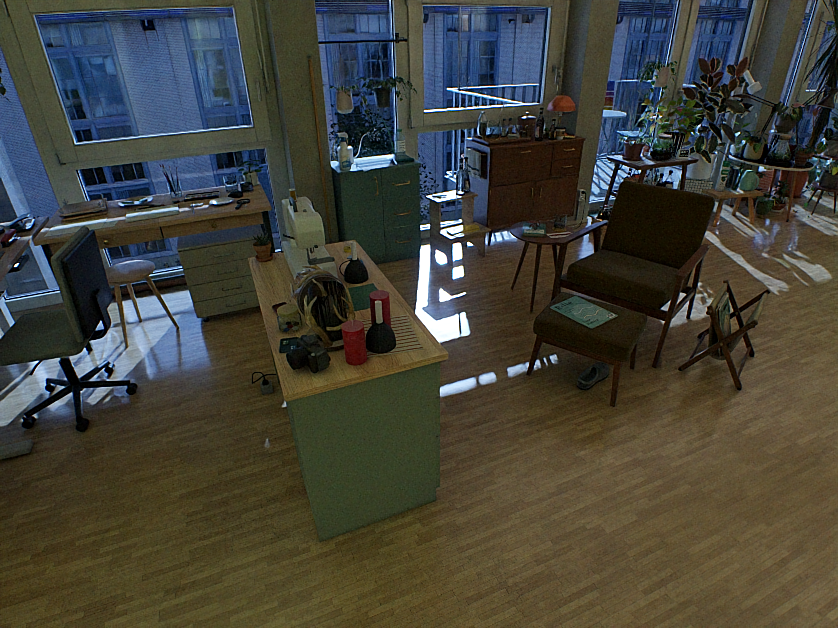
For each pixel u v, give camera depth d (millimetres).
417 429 1723
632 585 1635
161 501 1970
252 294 3219
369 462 1707
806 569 1653
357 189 3592
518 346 2922
